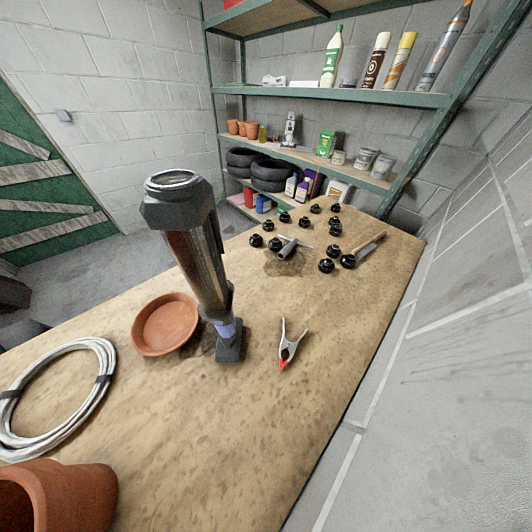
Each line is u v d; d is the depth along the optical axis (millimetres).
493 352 137
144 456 224
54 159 1232
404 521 106
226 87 1343
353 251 536
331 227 635
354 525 130
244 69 1579
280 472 222
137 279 1448
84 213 1541
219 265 174
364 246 562
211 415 262
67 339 325
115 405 261
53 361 296
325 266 484
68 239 1577
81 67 1039
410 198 1121
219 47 1463
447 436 122
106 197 1548
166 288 431
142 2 1048
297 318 394
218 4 1287
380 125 1050
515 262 183
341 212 776
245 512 196
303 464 229
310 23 1034
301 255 550
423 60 789
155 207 91
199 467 221
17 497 157
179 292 394
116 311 376
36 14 839
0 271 1307
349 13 886
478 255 263
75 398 262
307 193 1425
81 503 148
